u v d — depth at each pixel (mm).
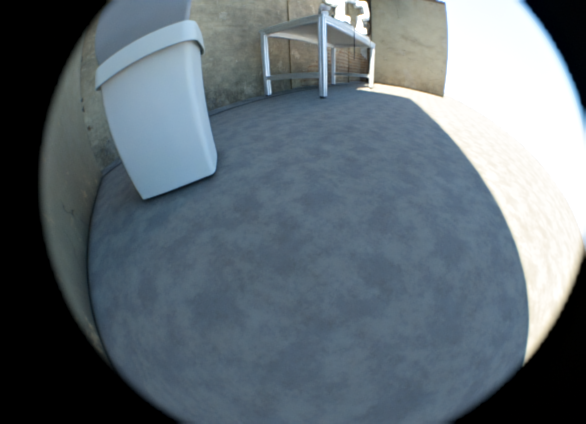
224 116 1004
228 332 135
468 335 94
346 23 1156
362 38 1522
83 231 138
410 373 83
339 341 135
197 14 685
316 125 701
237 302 170
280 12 1323
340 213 300
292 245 248
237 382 80
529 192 293
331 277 205
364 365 106
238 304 168
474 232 231
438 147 541
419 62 2841
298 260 227
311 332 145
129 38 96
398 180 375
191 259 213
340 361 114
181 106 267
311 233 266
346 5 2206
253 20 1150
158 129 257
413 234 251
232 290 183
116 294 106
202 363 88
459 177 381
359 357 115
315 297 182
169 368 59
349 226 275
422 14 2022
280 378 95
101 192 350
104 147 525
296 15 1598
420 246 230
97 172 390
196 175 365
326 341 136
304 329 148
